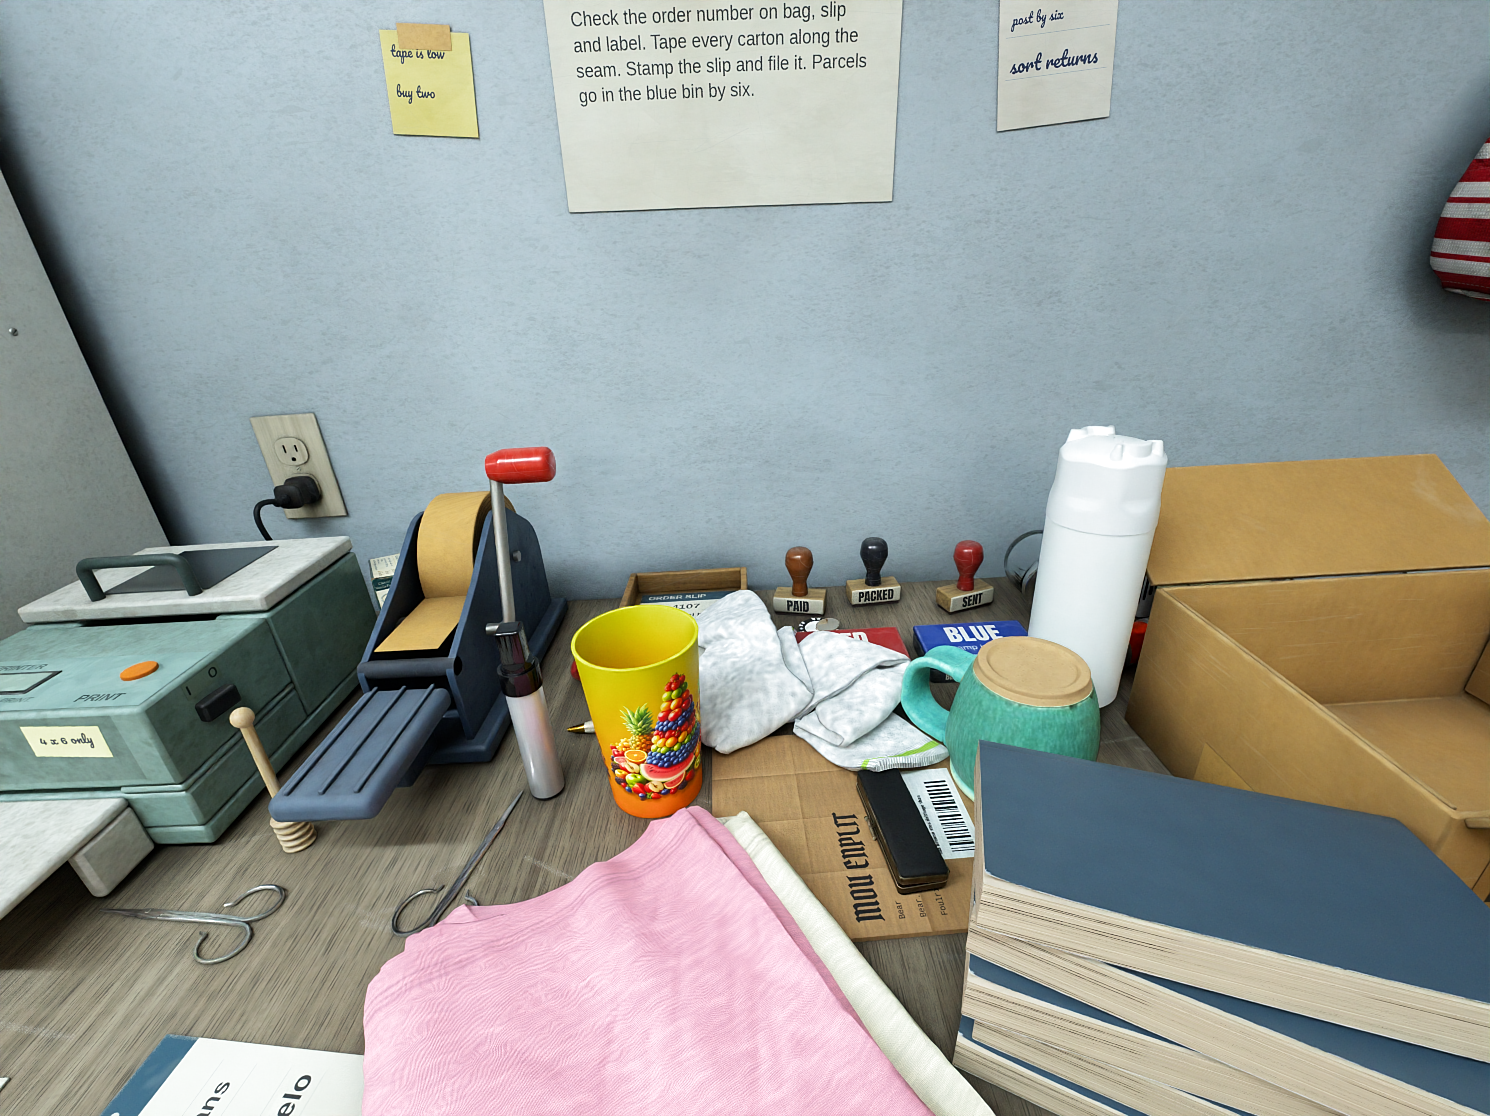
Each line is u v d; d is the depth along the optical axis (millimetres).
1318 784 315
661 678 375
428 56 530
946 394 654
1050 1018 237
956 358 639
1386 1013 194
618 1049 272
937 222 587
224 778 427
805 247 596
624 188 573
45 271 597
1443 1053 193
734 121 552
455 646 465
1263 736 350
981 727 388
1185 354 638
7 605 522
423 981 303
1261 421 668
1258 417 666
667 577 699
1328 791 309
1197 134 558
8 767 388
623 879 353
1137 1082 236
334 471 683
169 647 437
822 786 438
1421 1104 184
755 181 571
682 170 567
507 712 514
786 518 711
